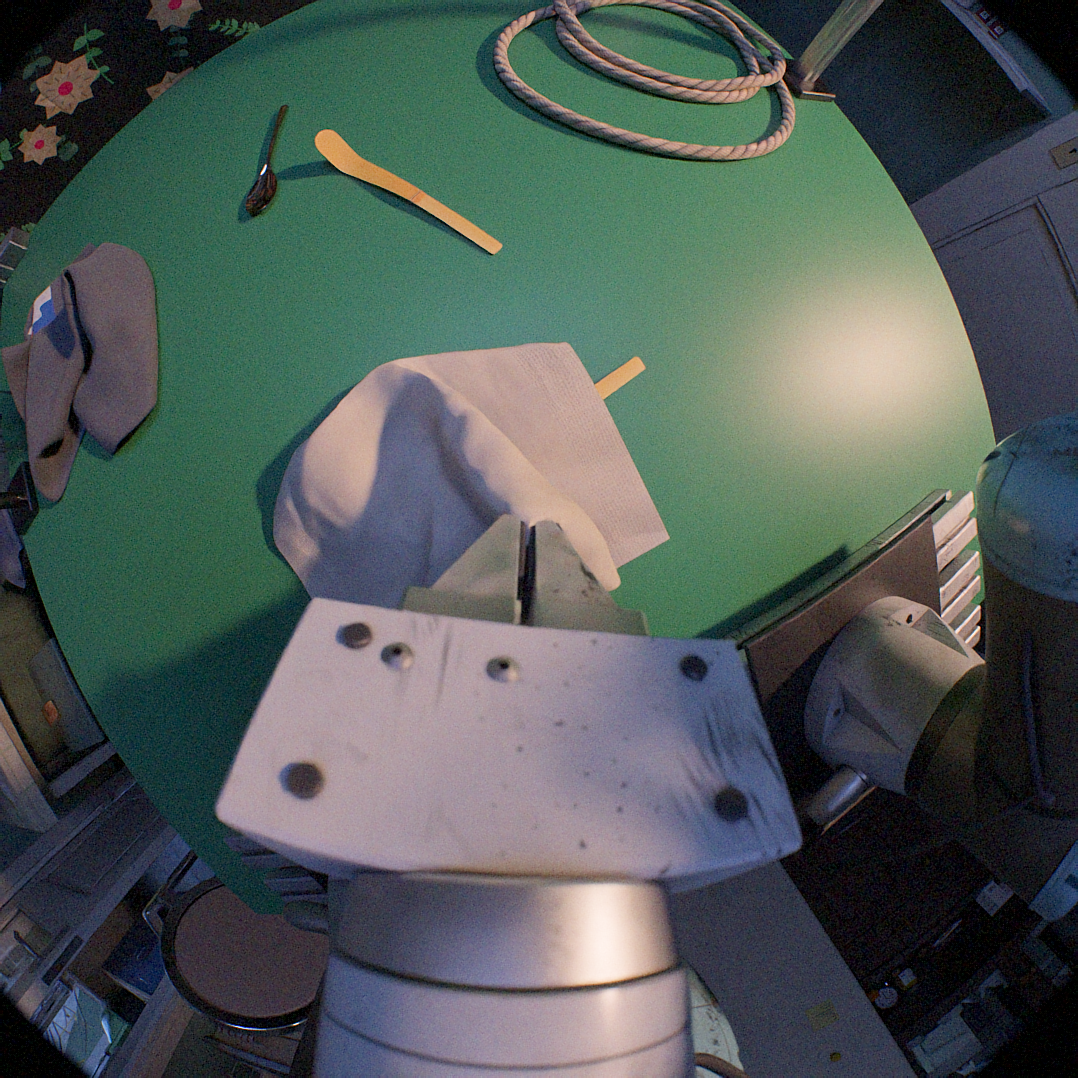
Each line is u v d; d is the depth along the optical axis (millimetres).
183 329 209
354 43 171
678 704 73
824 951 552
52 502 218
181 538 230
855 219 212
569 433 226
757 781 59
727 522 242
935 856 665
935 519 212
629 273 219
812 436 236
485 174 205
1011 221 265
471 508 219
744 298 222
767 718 212
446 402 185
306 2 144
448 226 210
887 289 221
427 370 217
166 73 131
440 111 194
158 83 136
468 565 118
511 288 218
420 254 212
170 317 206
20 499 203
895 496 244
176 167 181
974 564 214
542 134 201
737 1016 491
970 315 510
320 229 206
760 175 207
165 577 233
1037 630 52
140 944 918
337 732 59
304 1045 72
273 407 222
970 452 242
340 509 208
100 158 160
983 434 241
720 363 228
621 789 58
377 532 211
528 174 206
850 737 177
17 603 779
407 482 217
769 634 204
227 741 253
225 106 173
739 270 219
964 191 317
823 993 432
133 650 240
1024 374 442
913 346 228
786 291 222
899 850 91
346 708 63
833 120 193
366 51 175
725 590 248
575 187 208
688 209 212
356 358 220
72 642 237
